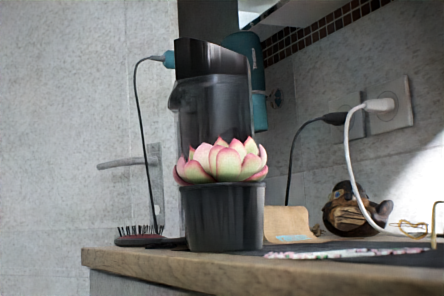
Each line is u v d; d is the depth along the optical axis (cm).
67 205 143.2
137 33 133.3
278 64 119.2
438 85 79.9
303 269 32.9
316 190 106.4
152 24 130.6
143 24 132.4
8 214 158.0
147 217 126.4
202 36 157.3
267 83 123.2
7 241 157.2
